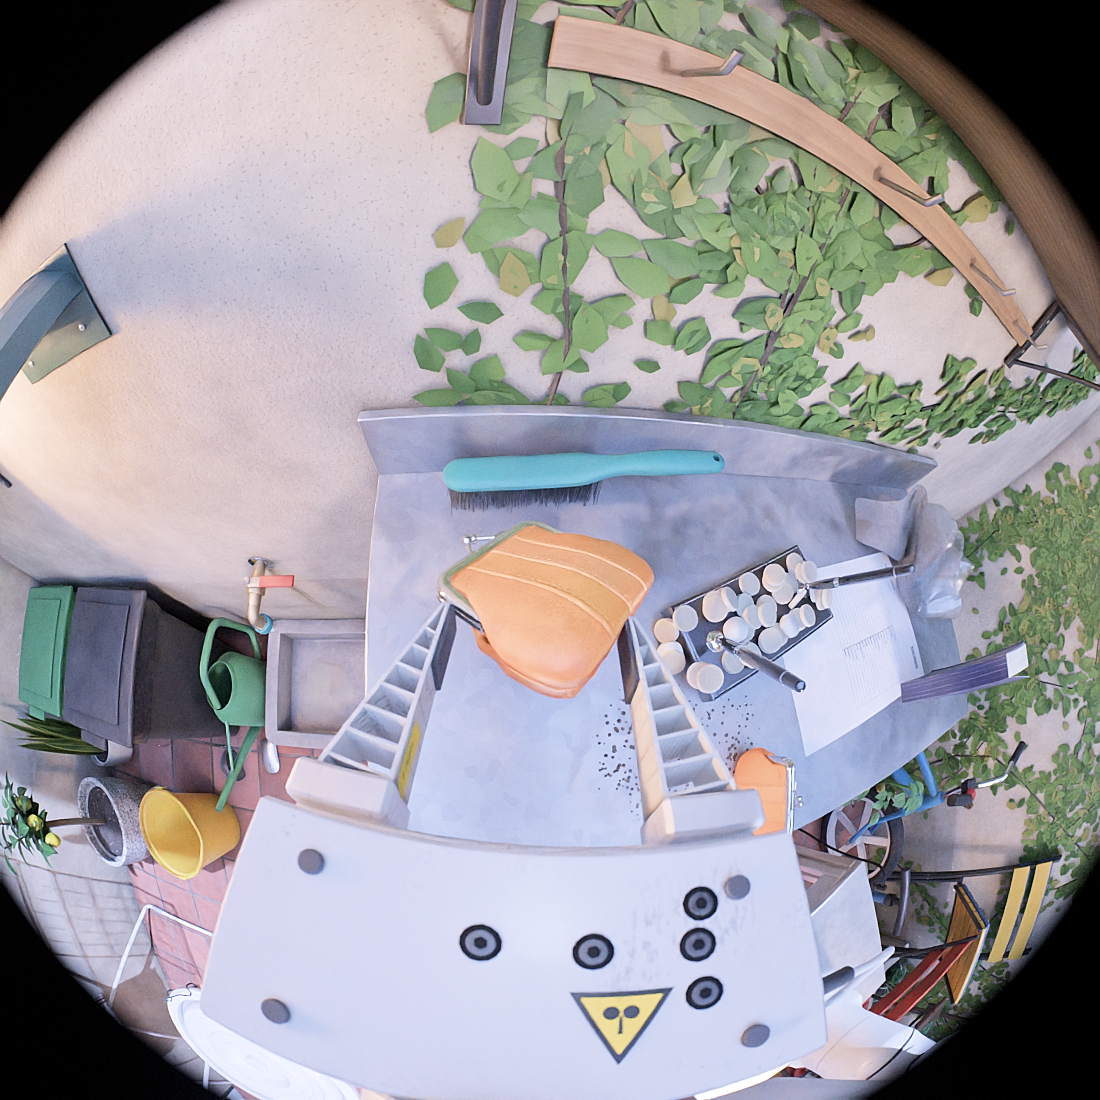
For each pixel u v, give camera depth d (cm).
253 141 9.4
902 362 28.8
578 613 14.0
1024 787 36.3
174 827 62.5
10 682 31.1
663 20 5.7
